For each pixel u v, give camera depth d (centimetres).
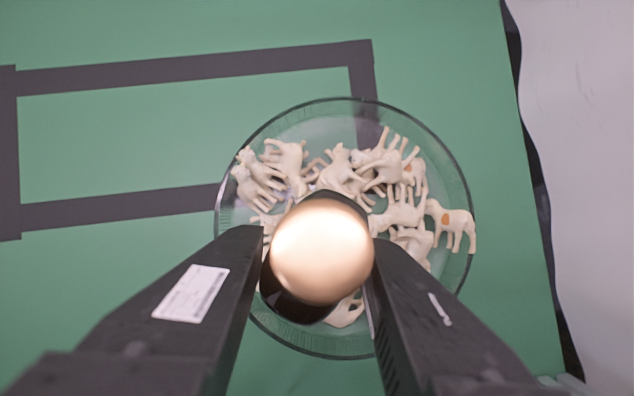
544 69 31.4
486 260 33.2
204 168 33.1
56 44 33.9
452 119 34.6
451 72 35.1
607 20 24.9
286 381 31.3
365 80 34.7
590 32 26.4
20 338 30.9
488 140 34.5
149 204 32.6
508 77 35.3
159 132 33.4
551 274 117.0
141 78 33.8
